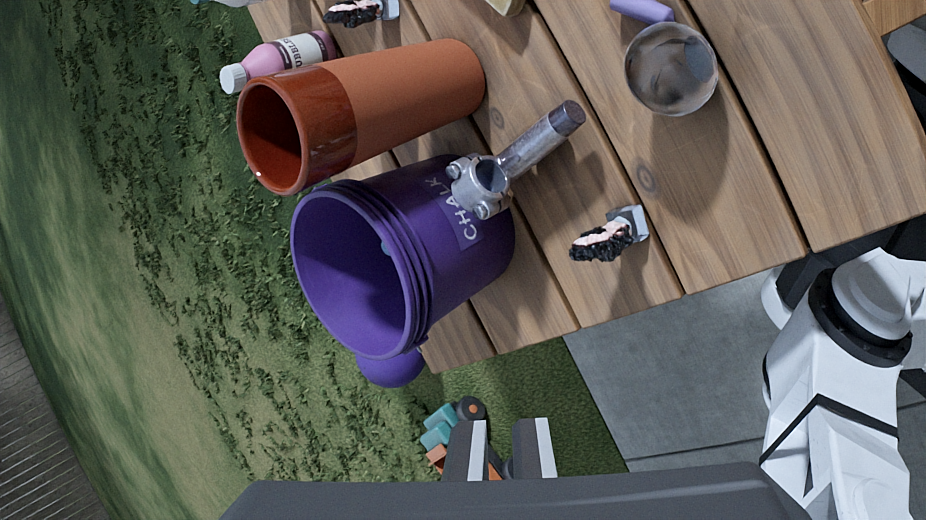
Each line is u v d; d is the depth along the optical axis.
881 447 0.584
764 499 0.111
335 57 0.923
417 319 0.729
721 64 0.611
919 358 0.850
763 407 1.563
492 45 0.757
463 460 0.163
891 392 0.660
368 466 2.867
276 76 0.619
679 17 0.606
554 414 2.039
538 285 0.846
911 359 0.845
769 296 1.271
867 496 0.504
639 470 1.898
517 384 2.094
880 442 0.598
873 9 0.600
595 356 1.854
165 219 3.365
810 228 0.598
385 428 2.679
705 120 0.630
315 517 0.116
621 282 0.765
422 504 0.120
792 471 0.680
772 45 0.558
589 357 1.869
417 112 0.708
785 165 0.593
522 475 0.153
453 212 0.770
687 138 0.650
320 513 0.118
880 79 0.502
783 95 0.569
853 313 0.688
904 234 1.046
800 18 0.530
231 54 2.448
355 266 0.880
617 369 1.820
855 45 0.506
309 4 0.924
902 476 0.539
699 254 0.688
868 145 0.532
